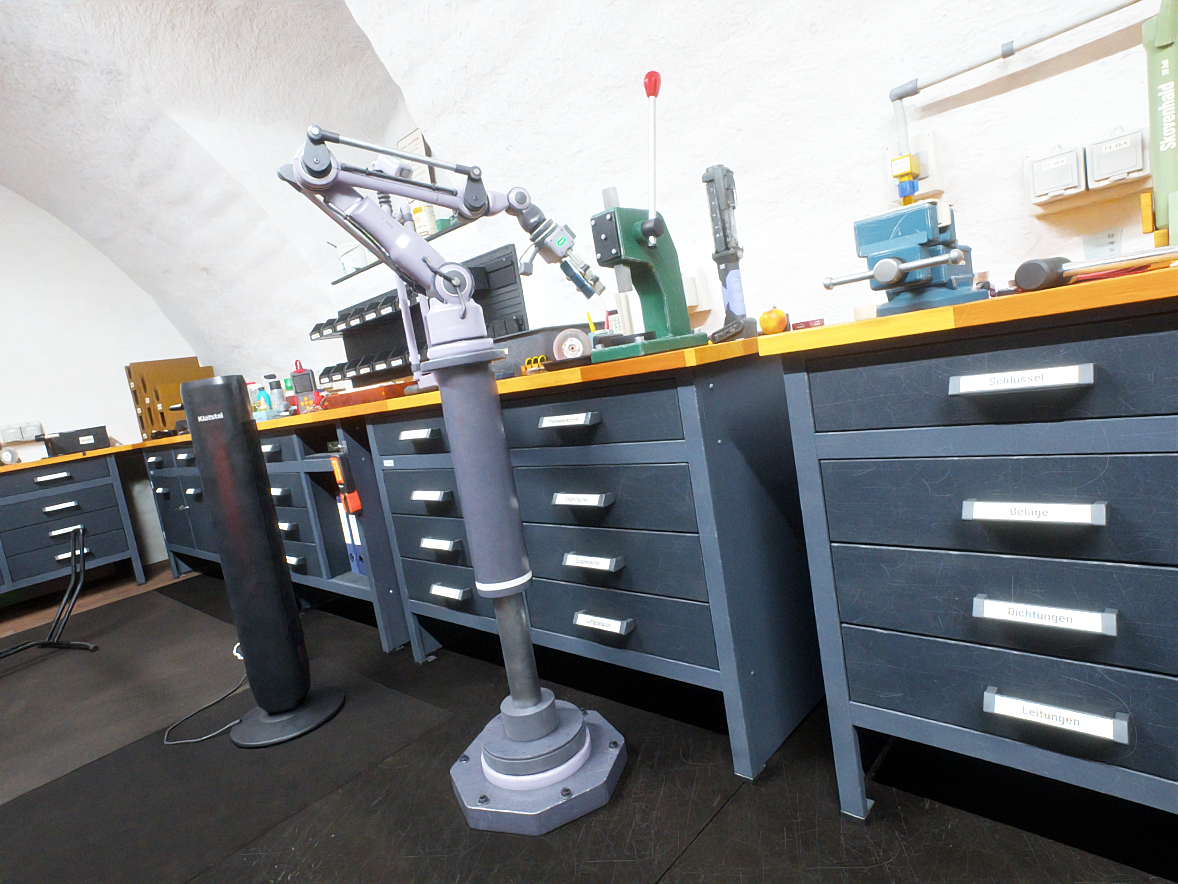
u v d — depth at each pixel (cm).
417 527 192.8
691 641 130.3
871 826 111.5
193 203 345.0
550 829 123.3
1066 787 113.5
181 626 294.5
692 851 112.6
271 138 316.1
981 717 95.7
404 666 210.0
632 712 159.8
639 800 127.7
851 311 169.4
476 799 129.1
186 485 343.5
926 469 94.0
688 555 126.5
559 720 140.7
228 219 337.4
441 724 169.7
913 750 128.6
